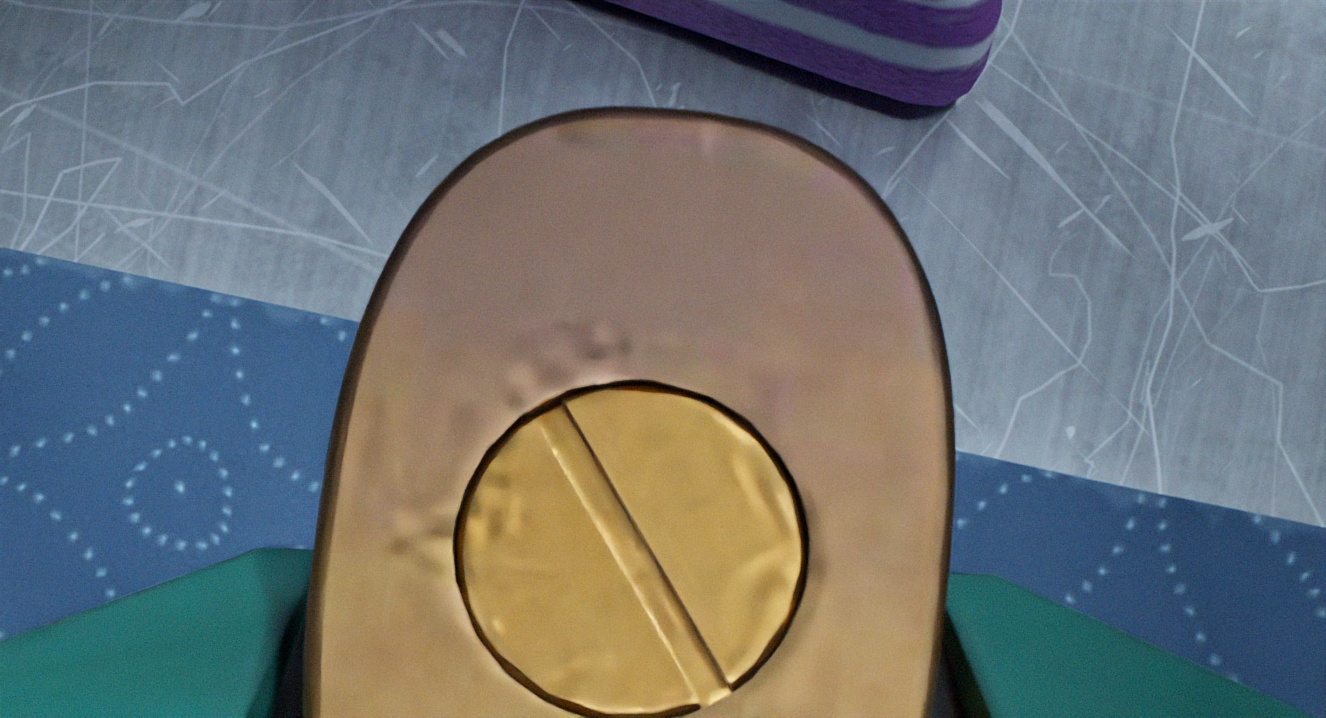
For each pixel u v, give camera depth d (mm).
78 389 369
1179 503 355
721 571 107
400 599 107
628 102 367
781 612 106
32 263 371
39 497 368
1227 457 357
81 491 368
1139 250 360
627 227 109
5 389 370
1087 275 360
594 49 368
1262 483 356
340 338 366
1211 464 357
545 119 110
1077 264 360
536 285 109
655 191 110
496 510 108
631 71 367
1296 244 358
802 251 109
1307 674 350
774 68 366
